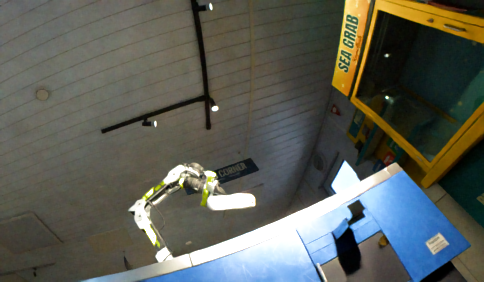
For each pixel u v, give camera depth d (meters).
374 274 0.262
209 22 1.405
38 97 1.807
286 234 0.434
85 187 2.655
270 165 2.555
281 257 0.412
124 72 1.722
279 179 2.779
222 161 2.466
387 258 0.257
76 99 1.880
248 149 2.343
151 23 1.441
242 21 1.365
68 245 3.600
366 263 0.286
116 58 1.638
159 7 1.354
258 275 0.417
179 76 1.743
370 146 1.254
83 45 1.559
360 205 0.299
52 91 1.818
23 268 4.188
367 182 0.369
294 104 1.885
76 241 3.521
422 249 0.207
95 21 1.435
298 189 2.965
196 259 0.507
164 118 2.045
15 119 1.980
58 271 4.340
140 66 1.686
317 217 0.413
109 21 1.436
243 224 3.609
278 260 0.412
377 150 1.259
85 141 2.197
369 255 0.289
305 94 1.788
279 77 1.683
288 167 2.603
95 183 2.617
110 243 3.558
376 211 0.322
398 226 0.268
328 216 0.397
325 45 1.363
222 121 2.068
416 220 0.241
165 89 1.831
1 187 2.584
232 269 0.454
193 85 1.799
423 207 0.239
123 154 2.334
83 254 3.854
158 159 2.403
